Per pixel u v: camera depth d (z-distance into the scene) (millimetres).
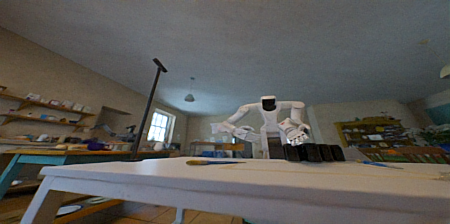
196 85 3532
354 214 175
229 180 227
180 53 2376
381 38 2011
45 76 2253
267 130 1131
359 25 1810
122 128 3650
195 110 5722
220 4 1574
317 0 1519
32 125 2071
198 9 1633
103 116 4084
